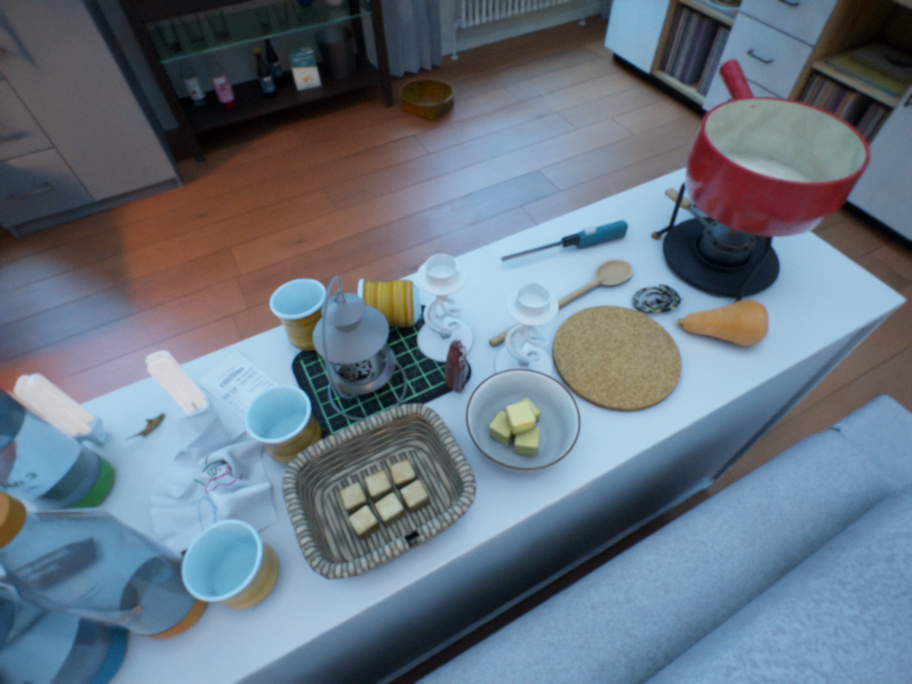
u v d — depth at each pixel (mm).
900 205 1974
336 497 643
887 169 1965
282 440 601
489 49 3183
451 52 3159
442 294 662
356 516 602
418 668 1252
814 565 603
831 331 792
